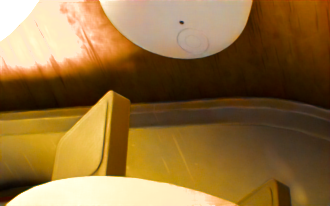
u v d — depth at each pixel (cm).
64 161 15.3
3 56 24.4
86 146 14.7
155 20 20.7
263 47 21.4
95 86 24.3
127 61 23.2
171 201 12.3
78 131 15.4
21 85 25.2
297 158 23.7
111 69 23.6
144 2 20.4
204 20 20.3
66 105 25.3
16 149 27.0
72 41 23.2
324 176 23.9
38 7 22.6
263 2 20.4
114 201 12.1
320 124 19.8
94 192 12.2
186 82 23.1
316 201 24.8
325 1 19.8
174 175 25.8
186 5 20.1
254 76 22.3
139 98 24.1
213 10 20.0
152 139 24.8
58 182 12.6
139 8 20.5
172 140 24.6
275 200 16.3
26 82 25.0
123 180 12.6
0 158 27.7
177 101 21.0
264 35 21.1
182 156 25.0
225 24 20.2
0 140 26.9
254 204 16.8
